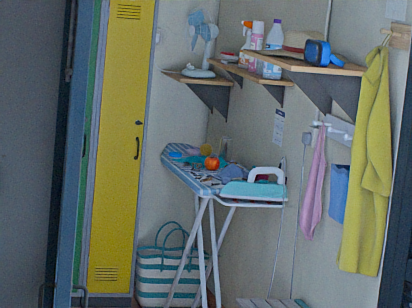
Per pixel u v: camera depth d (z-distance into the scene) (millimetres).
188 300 5929
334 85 4096
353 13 4358
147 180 6209
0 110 2807
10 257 2889
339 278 4373
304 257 4741
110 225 5755
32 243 2898
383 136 3877
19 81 2807
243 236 5539
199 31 5829
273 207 5141
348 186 3967
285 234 4974
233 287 5654
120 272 5821
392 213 3277
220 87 5853
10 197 2858
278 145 5115
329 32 4587
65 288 2412
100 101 5614
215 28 5863
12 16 2770
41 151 2858
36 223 2891
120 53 5595
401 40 3900
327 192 4533
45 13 2792
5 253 2883
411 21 3869
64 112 2851
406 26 3866
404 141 3224
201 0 6095
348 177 4100
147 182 6211
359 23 4299
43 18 2793
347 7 4417
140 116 5688
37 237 2899
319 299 4558
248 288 5428
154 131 6165
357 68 4109
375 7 4162
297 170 4869
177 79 5755
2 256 2882
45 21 2796
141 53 5625
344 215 3979
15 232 2880
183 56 6129
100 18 5531
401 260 3166
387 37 4052
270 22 5297
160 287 5870
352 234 3950
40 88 2826
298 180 4852
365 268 4026
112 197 5729
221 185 4969
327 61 3985
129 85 5640
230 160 5554
